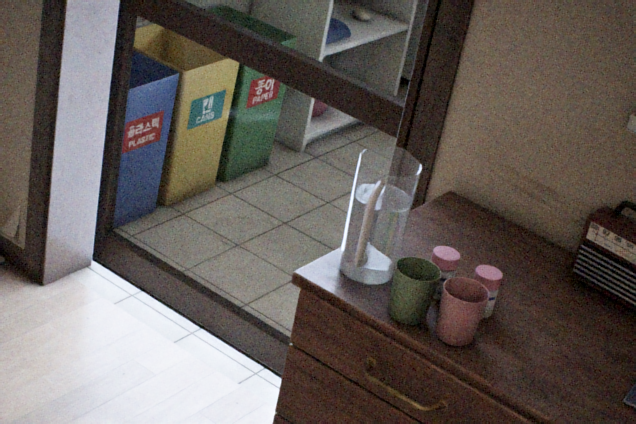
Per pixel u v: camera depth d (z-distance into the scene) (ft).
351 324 6.084
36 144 9.585
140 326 9.881
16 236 10.193
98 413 8.920
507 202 7.091
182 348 9.724
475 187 7.196
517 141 6.908
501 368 5.823
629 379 5.910
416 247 6.641
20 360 9.285
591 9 6.334
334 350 6.216
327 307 6.147
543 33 6.566
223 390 9.365
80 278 10.312
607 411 5.663
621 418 5.634
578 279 6.578
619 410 5.684
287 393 6.536
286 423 6.619
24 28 9.252
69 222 10.012
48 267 10.072
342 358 6.200
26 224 10.011
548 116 6.726
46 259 10.004
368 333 6.034
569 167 6.751
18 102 9.592
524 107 6.803
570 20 6.435
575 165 6.723
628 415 5.662
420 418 6.006
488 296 5.847
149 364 9.490
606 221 6.367
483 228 6.935
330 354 6.243
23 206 9.997
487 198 7.169
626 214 6.622
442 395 5.869
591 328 6.240
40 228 9.911
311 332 6.275
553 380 5.806
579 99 6.567
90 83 9.419
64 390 9.075
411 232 6.768
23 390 9.001
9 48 9.443
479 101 6.976
